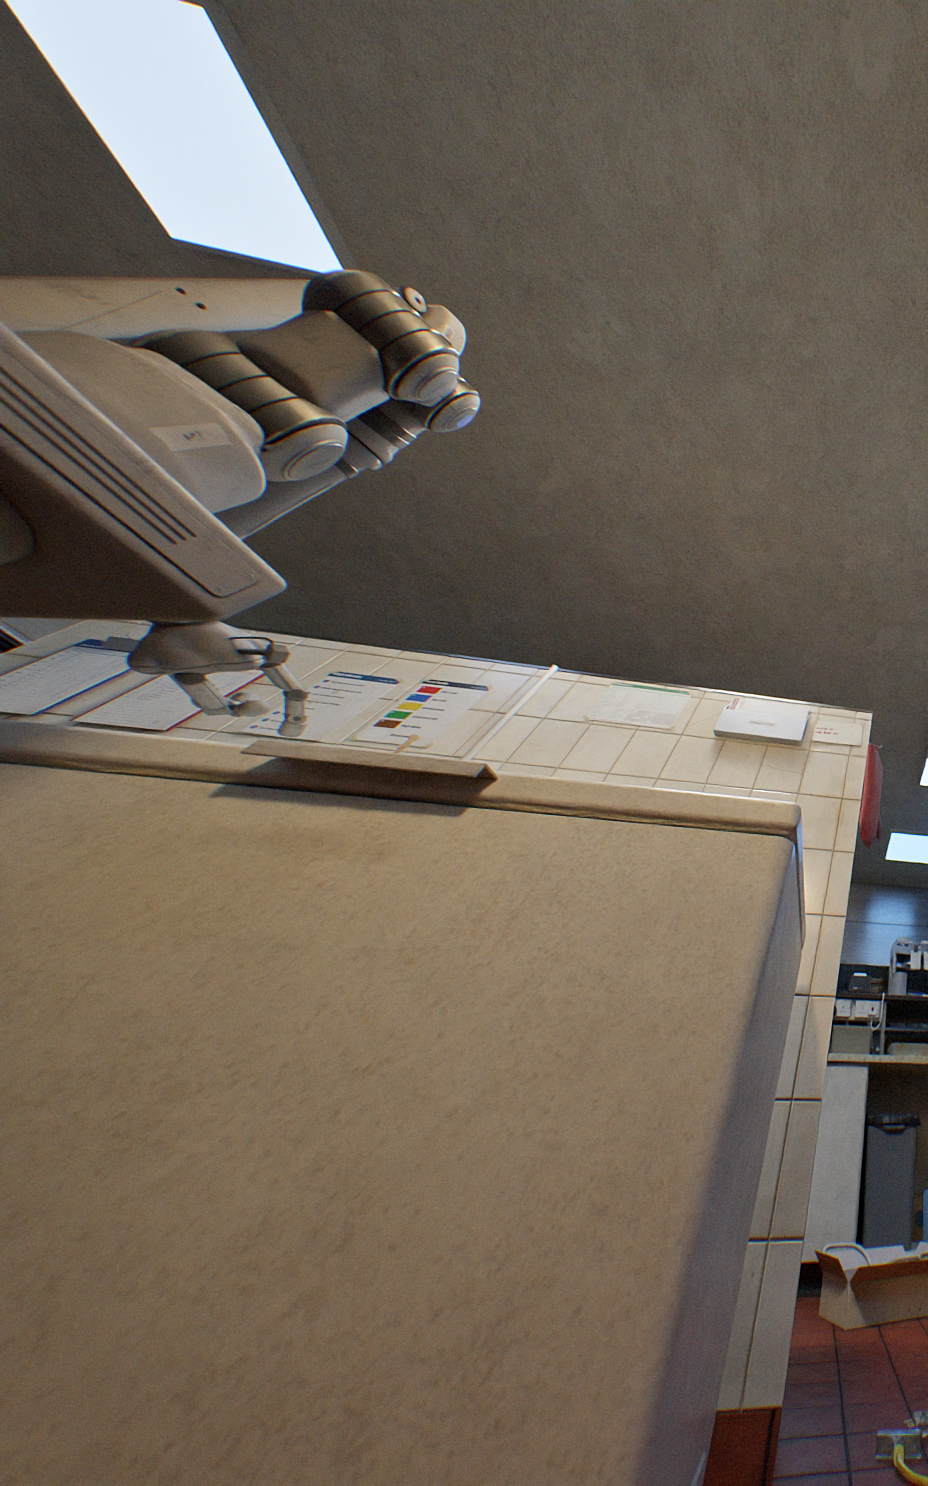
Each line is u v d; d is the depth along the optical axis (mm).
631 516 2353
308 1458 280
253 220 1576
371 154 1501
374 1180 360
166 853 486
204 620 429
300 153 1499
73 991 401
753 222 1610
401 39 1346
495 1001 451
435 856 534
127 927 438
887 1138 2316
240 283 621
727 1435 681
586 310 1778
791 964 820
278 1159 358
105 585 400
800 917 894
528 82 1400
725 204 1580
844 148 1492
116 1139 350
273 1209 341
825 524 2383
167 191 1529
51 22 1300
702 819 631
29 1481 261
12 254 1667
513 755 1409
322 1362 303
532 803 601
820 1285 1951
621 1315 338
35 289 475
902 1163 2264
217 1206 338
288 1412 289
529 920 506
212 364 469
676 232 1628
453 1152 378
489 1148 383
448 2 1303
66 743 541
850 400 1991
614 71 1386
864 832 1470
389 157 1505
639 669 3095
